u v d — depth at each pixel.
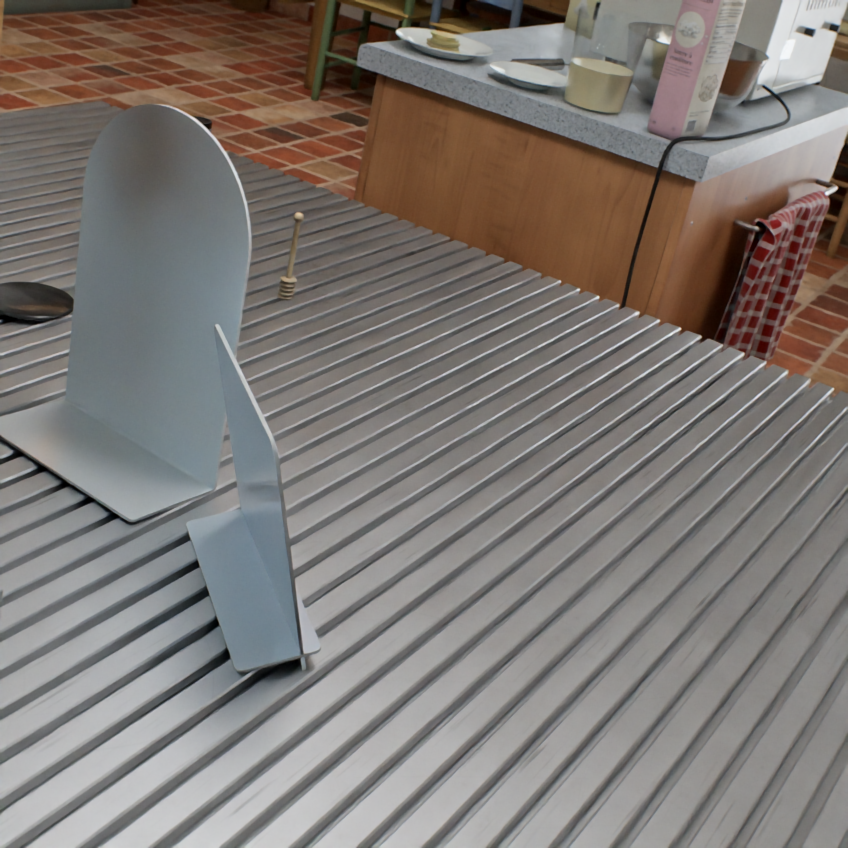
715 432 1.502
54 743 0.857
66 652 0.940
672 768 0.962
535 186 2.145
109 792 0.828
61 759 0.848
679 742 0.984
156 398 1.186
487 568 1.148
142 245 1.144
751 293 2.341
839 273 4.749
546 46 2.535
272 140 4.860
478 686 1.014
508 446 1.366
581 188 2.103
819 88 2.718
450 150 2.210
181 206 1.102
